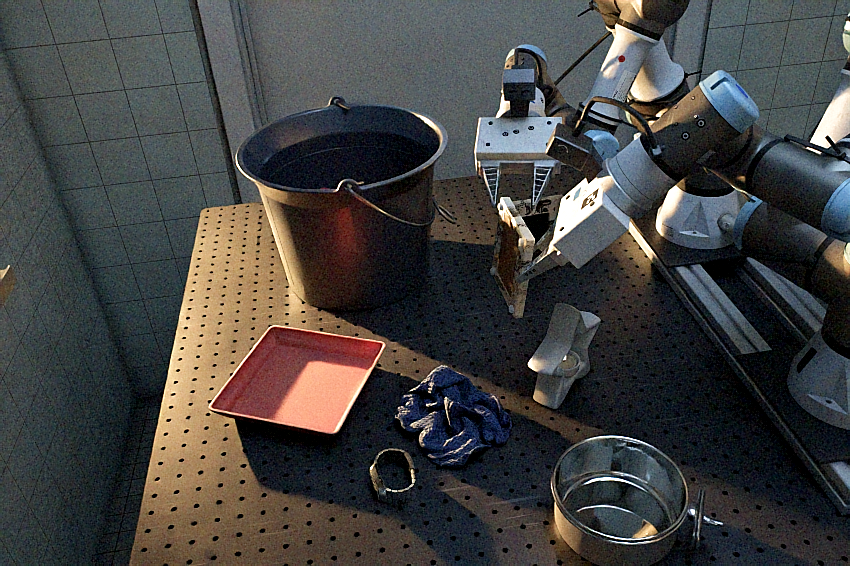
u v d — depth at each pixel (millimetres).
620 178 760
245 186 1753
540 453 890
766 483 835
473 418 929
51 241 1630
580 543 754
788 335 1041
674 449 883
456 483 860
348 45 1711
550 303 1135
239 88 1622
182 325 1143
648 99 1145
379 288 1126
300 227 1059
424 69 1769
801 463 859
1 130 1460
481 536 799
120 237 1796
